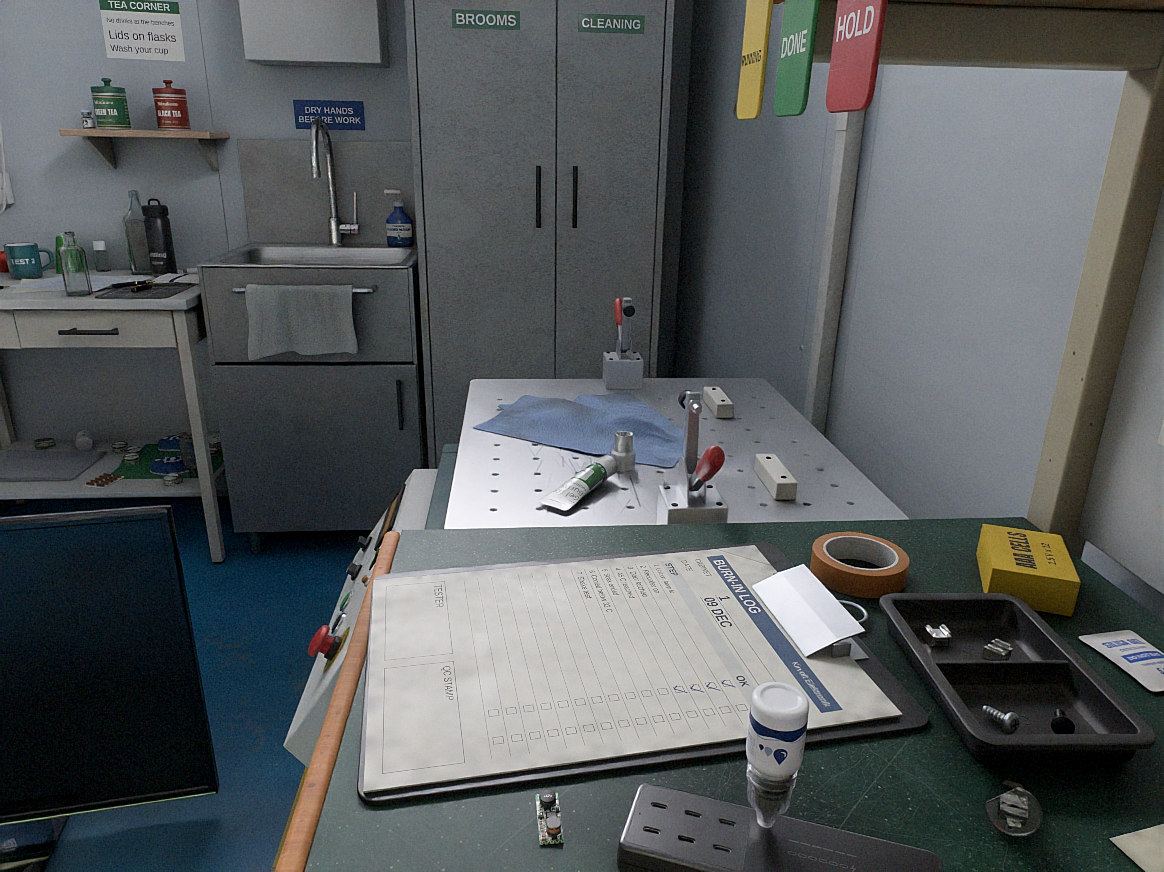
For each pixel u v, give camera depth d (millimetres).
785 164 1588
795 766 354
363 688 488
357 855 375
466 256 2130
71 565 1274
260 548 2404
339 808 401
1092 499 682
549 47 1976
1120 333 642
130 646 1342
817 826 375
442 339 2200
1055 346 799
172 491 2284
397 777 414
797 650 525
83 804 1417
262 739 1668
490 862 373
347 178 2455
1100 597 604
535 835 388
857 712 468
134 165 2401
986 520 725
